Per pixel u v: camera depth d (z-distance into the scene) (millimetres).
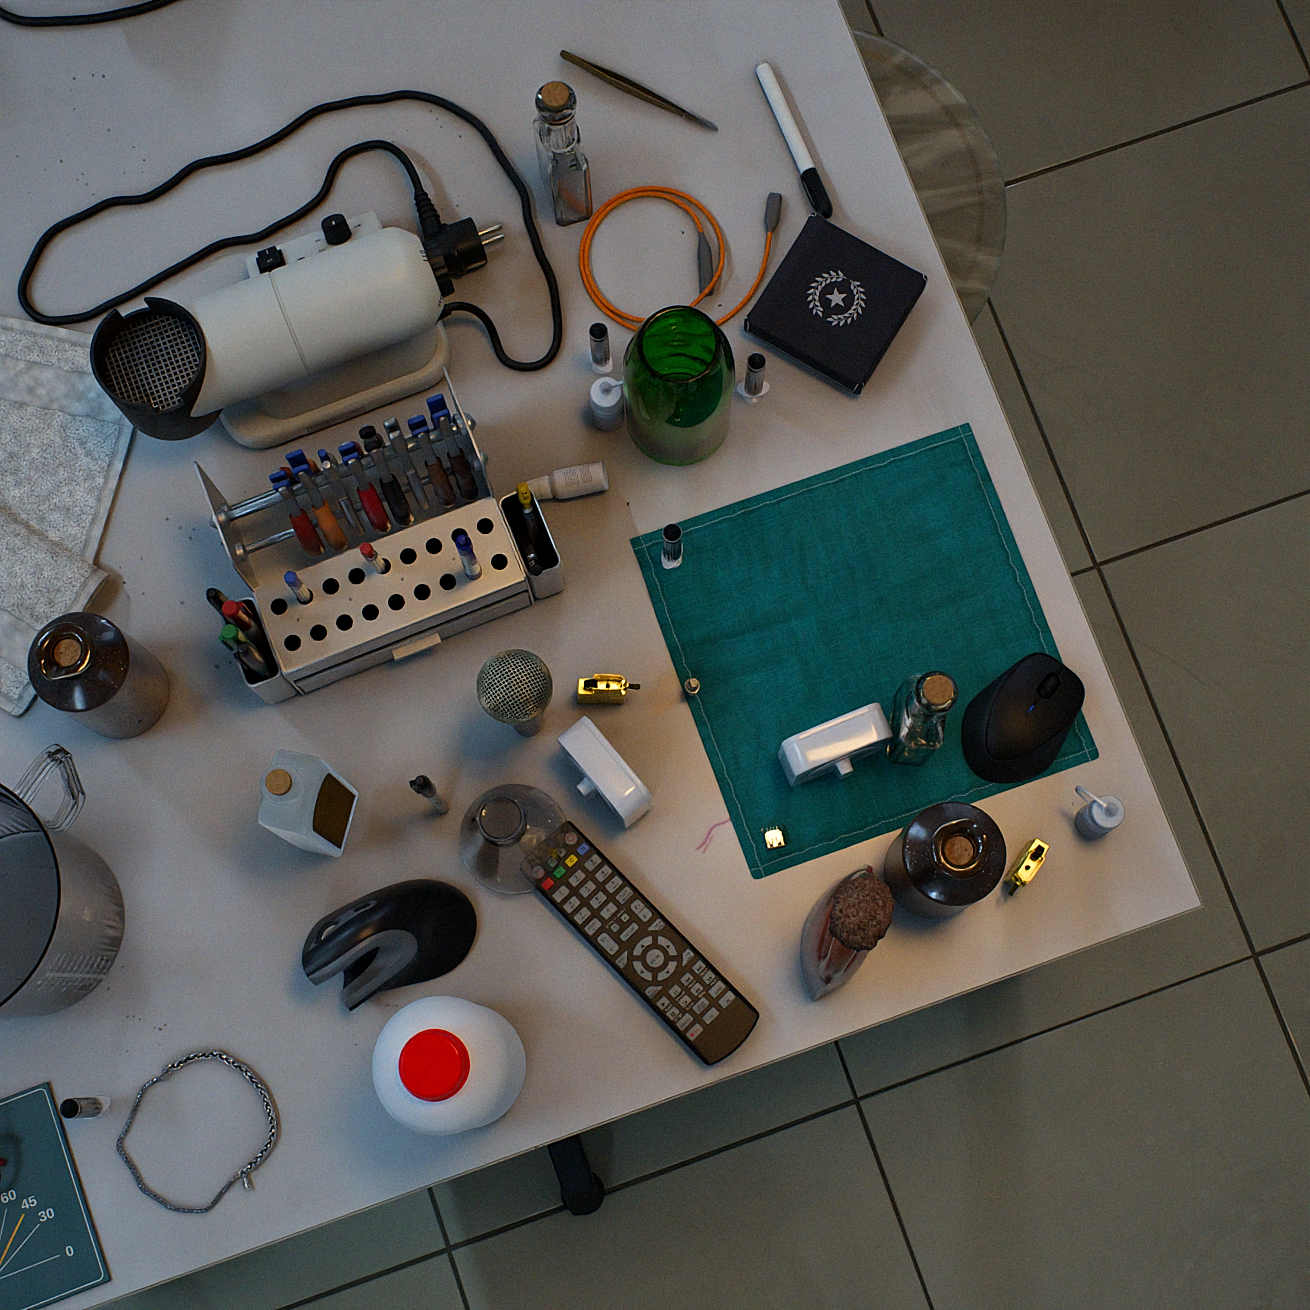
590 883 1473
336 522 1439
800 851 1497
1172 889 1490
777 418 1563
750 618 1531
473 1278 2172
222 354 1434
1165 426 2351
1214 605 2310
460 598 1455
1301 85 2434
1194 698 2289
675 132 1609
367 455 1458
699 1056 1453
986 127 2425
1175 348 2369
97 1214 1451
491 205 1598
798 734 1437
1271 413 2353
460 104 1615
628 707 1520
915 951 1483
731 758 1511
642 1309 2165
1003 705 1488
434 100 1609
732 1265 2173
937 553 1540
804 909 1490
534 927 1488
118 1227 1449
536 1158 2196
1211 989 2226
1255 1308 2161
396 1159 1457
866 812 1502
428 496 1514
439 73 1620
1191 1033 2217
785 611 1532
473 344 1576
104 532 1549
